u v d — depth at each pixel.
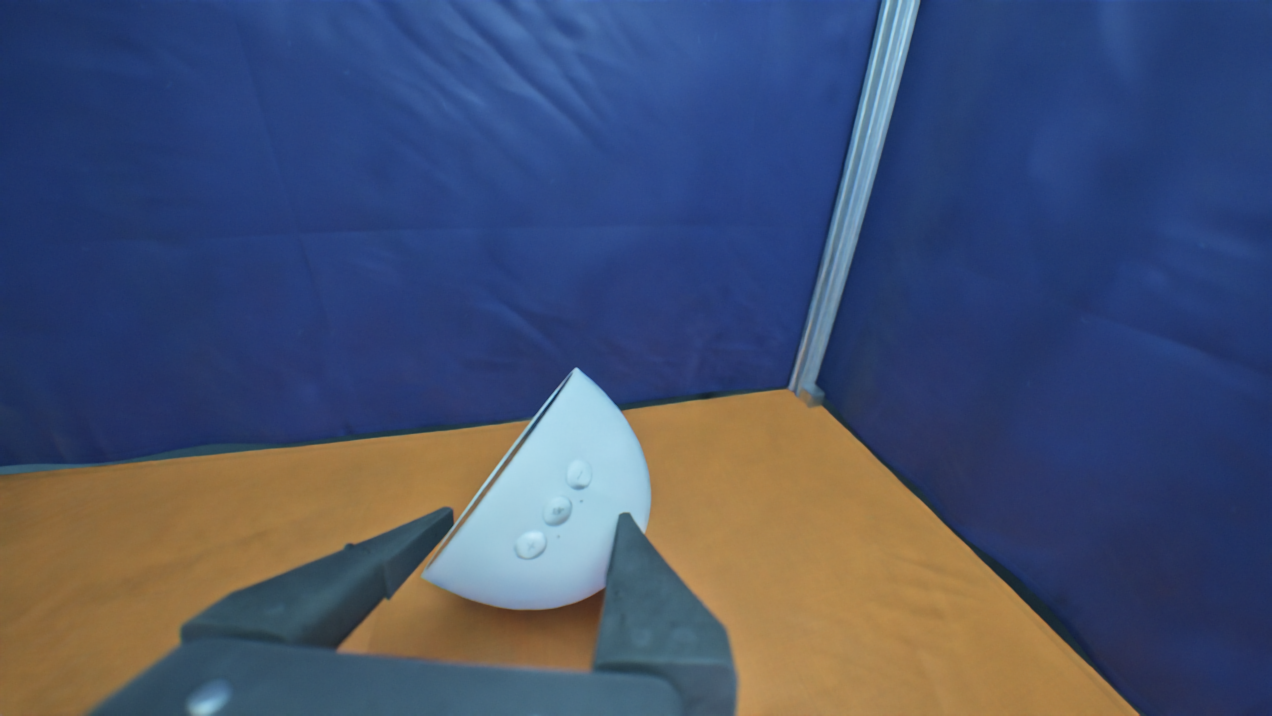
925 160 0.288
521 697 0.065
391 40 0.219
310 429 0.319
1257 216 0.137
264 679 0.065
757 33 0.273
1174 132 0.156
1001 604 0.227
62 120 0.192
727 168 0.316
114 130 0.199
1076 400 0.203
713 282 0.364
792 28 0.277
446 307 0.305
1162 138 0.160
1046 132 0.205
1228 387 0.150
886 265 0.335
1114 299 0.183
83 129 0.196
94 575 0.204
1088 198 0.193
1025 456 0.230
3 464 0.262
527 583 0.139
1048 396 0.216
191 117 0.206
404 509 0.271
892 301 0.328
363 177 0.249
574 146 0.274
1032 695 0.182
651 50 0.259
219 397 0.290
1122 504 0.189
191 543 0.230
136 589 0.201
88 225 0.218
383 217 0.264
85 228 0.218
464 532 0.126
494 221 0.283
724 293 0.374
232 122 0.214
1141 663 0.174
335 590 0.098
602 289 0.333
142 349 0.260
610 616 0.092
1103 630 0.192
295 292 0.268
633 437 0.182
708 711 0.079
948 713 0.177
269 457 0.302
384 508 0.271
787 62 0.288
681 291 0.357
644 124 0.281
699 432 0.368
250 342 0.273
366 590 0.106
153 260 0.235
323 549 0.238
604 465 0.154
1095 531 0.201
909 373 0.312
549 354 0.349
